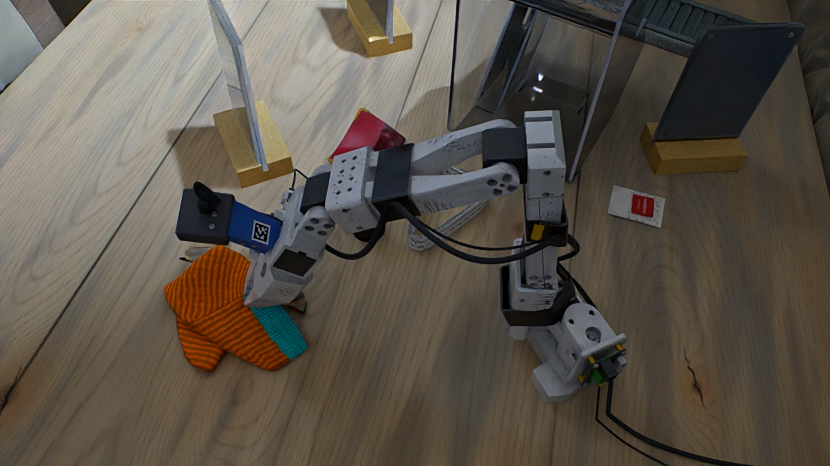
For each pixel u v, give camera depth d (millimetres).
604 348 512
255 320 574
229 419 546
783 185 733
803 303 636
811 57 1027
